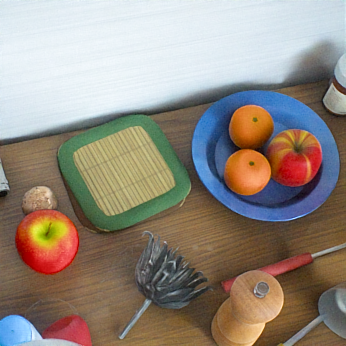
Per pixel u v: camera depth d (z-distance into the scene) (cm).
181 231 93.1
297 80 108.6
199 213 94.7
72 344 35.6
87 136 97.3
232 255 92.3
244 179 91.9
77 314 86.4
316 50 102.4
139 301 88.0
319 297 90.9
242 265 91.8
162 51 90.8
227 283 88.7
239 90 105.9
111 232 92.0
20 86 88.2
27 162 95.5
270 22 92.5
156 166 96.3
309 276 92.1
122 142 97.5
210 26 89.2
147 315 87.3
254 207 93.3
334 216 96.7
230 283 88.7
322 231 95.4
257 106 97.6
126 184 94.5
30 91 89.8
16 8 75.6
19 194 93.1
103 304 87.4
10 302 86.2
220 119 99.5
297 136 93.7
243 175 91.9
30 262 83.3
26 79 87.3
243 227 94.4
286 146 92.7
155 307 87.9
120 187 94.2
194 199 95.6
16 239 84.1
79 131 98.7
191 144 99.6
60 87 91.0
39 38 81.1
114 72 91.7
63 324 82.2
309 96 105.8
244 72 101.7
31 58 83.9
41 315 85.9
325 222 96.1
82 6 78.5
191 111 102.3
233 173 92.5
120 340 85.5
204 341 86.5
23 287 87.3
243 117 96.1
